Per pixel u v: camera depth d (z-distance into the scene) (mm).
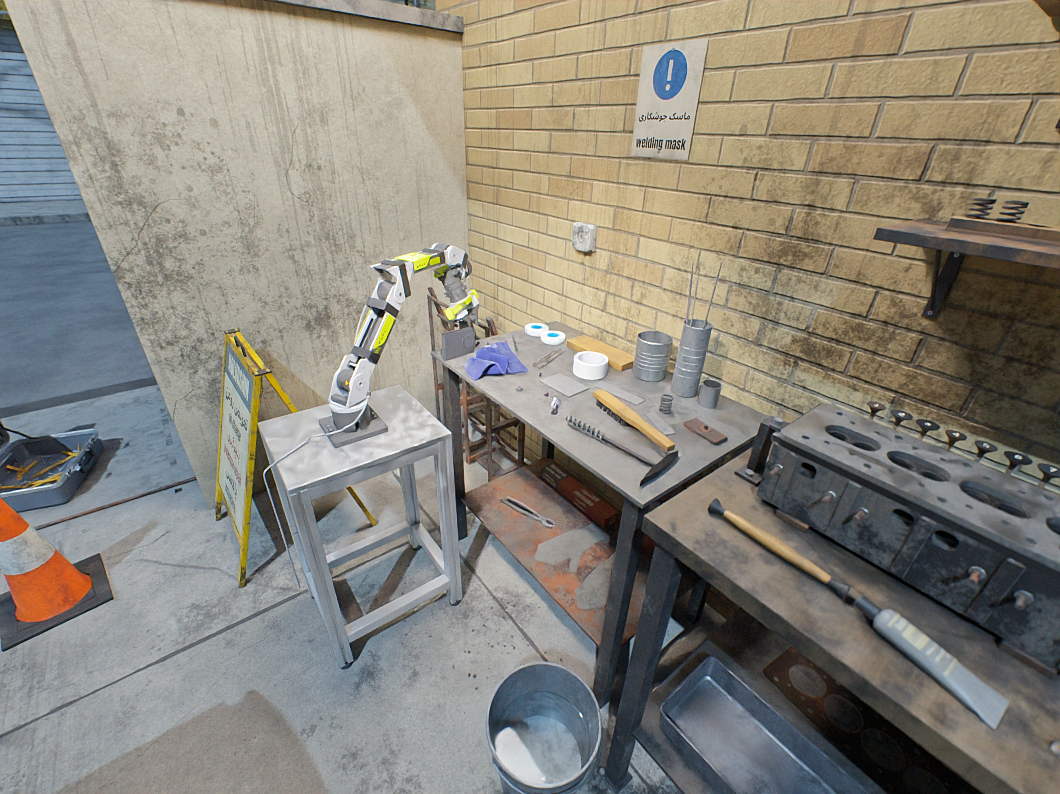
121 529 1850
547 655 1462
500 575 1722
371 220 1891
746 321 1235
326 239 1816
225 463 1744
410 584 1674
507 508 1727
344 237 1853
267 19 1453
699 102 1168
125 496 2017
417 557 1782
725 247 1222
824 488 700
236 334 1661
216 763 1182
